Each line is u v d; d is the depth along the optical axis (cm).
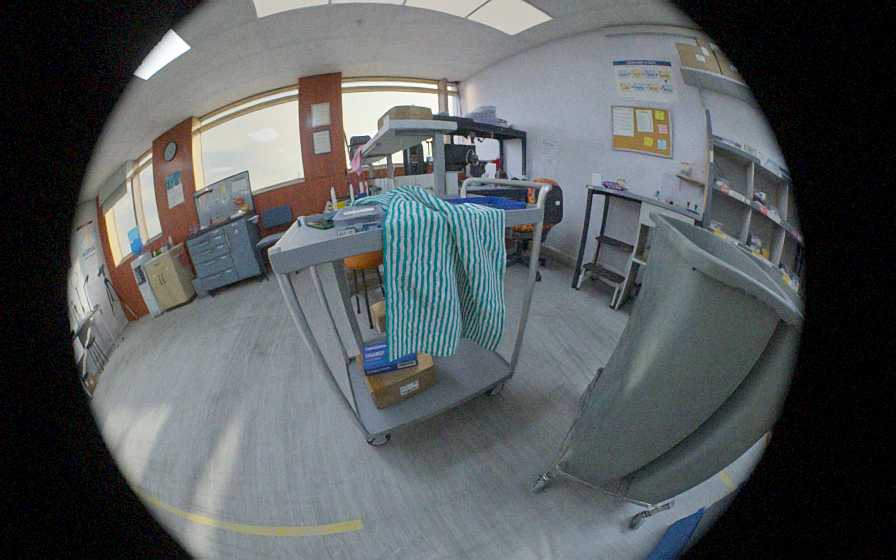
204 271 170.8
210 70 56.3
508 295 169.9
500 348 120.3
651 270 37.2
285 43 85.4
